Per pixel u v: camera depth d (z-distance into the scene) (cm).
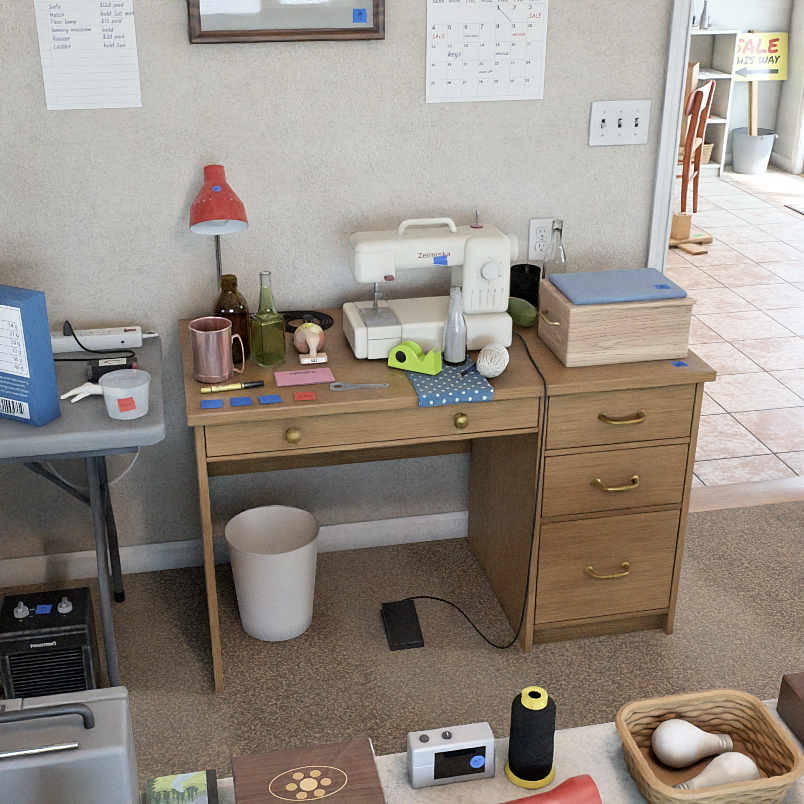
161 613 297.4
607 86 286.4
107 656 257.9
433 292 299.8
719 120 730.4
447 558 322.1
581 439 259.4
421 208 289.5
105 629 254.7
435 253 257.9
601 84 285.8
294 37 263.1
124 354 267.2
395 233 260.8
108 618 254.7
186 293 286.0
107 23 256.1
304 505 318.4
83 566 310.6
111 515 286.5
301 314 288.1
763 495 354.7
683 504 273.0
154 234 278.1
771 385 434.7
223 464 302.8
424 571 315.9
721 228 635.0
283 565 274.7
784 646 285.0
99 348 269.3
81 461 299.0
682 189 623.1
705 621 294.7
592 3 276.9
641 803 136.5
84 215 272.8
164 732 255.5
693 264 574.6
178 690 268.9
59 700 126.4
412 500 325.1
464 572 315.5
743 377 441.7
